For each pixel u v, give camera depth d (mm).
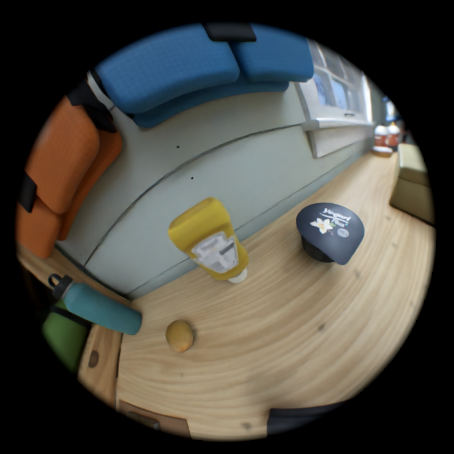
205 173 177
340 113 165
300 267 142
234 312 138
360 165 214
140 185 147
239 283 175
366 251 85
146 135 108
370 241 87
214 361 85
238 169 190
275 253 186
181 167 159
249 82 77
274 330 95
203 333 125
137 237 190
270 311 117
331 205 123
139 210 167
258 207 248
